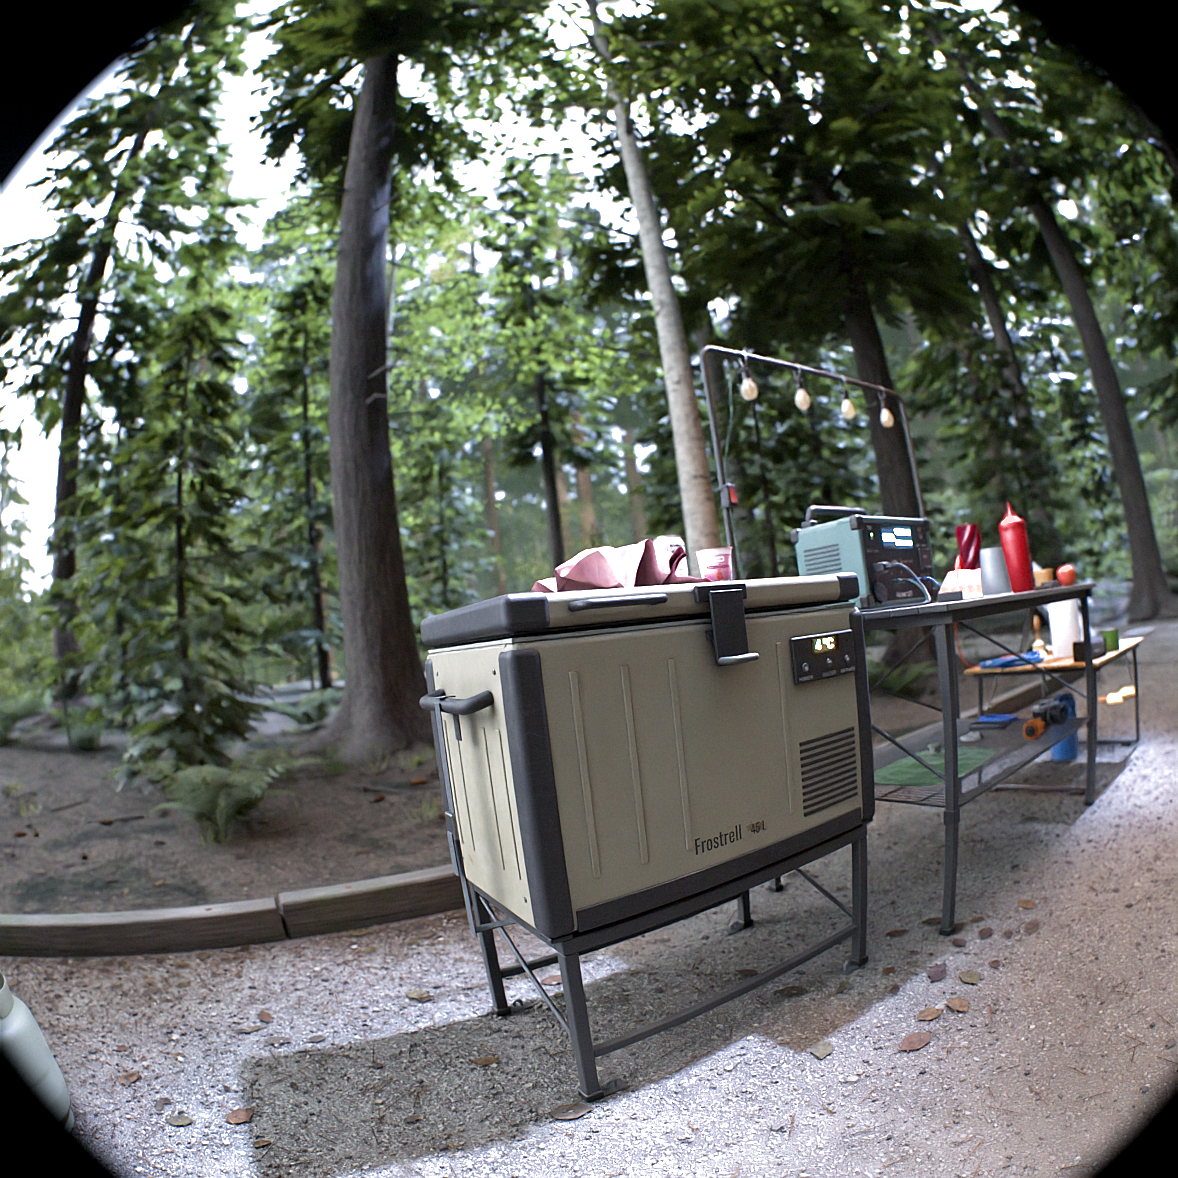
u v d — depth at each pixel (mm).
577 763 916
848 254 5767
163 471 3669
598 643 947
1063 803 1829
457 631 1038
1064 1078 617
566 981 887
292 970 1377
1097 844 1423
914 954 1189
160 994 1134
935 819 2040
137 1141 578
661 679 995
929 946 1204
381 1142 746
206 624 3007
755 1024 1057
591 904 907
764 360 1930
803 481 5669
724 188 4674
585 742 925
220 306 3643
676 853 985
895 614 1316
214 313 3667
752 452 6471
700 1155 706
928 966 1121
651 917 960
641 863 954
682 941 1490
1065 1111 543
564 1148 752
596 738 934
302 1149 690
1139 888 1089
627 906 932
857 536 1448
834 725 1178
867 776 1214
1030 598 1487
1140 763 1954
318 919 1624
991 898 1341
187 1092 775
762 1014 1094
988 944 1130
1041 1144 501
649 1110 838
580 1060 881
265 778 2474
